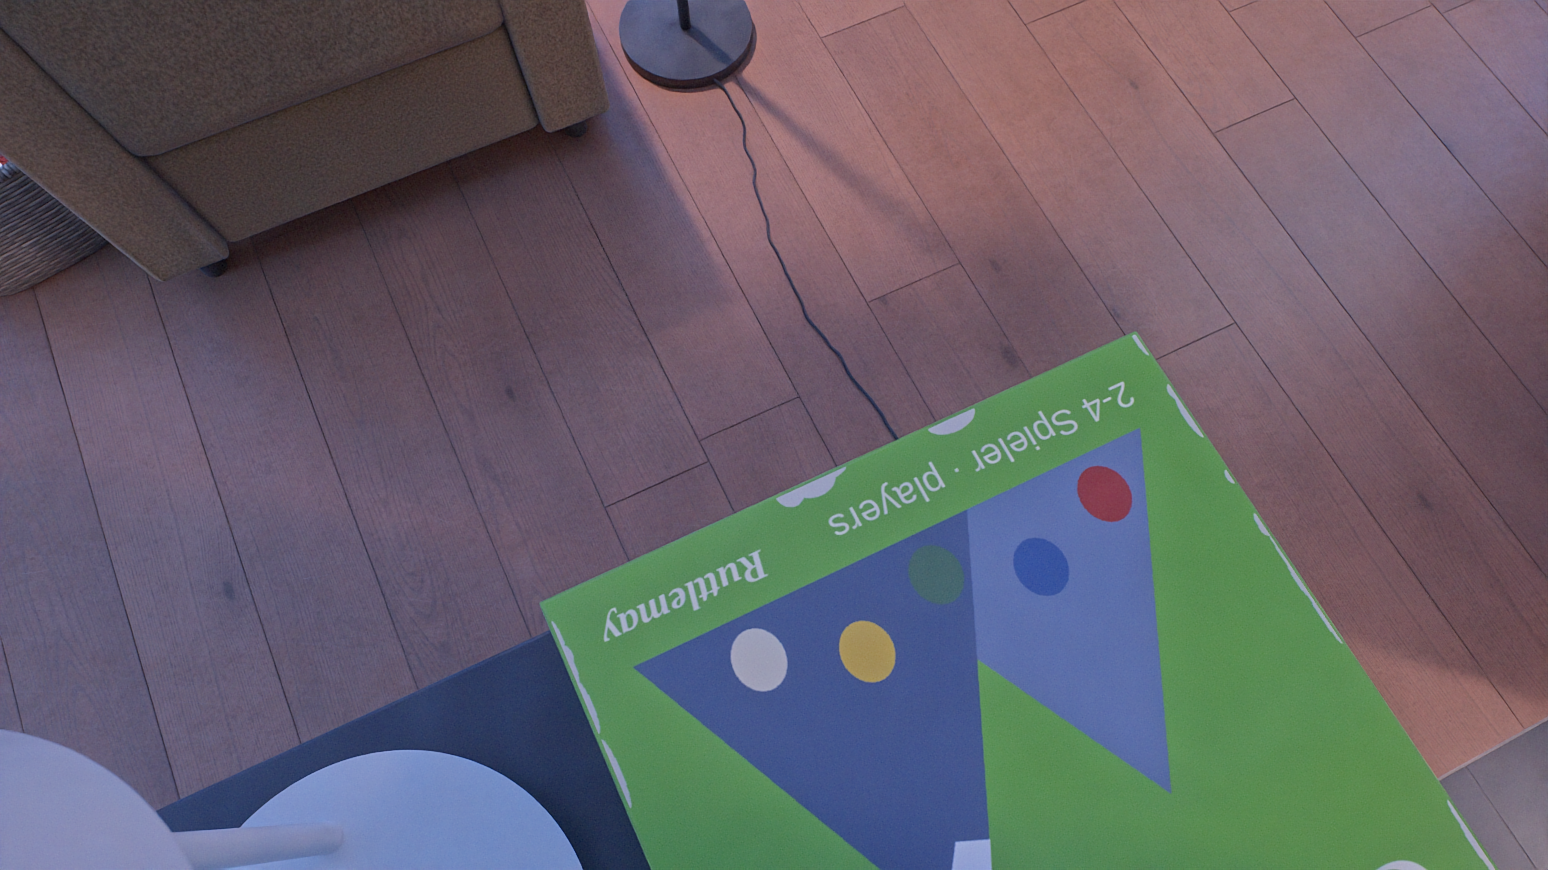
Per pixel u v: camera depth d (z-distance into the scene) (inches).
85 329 53.63
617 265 55.09
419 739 14.88
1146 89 59.09
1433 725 47.38
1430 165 57.49
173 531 50.05
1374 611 49.13
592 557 49.77
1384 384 53.05
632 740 12.41
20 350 53.20
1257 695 12.64
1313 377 53.16
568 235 55.69
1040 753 12.39
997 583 13.08
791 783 12.26
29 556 49.59
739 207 56.33
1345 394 52.86
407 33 44.19
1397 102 58.89
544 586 49.28
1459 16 60.95
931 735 12.45
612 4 60.89
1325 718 12.55
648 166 57.17
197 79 41.53
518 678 15.18
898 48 59.95
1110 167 57.33
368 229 55.73
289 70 43.15
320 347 53.38
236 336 53.55
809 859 11.98
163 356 53.15
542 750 14.84
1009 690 12.64
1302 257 55.50
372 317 53.97
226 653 48.11
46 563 49.48
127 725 46.99
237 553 49.71
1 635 48.31
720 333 53.80
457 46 46.99
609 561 49.71
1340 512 50.76
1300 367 53.35
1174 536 13.30
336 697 47.48
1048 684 12.66
